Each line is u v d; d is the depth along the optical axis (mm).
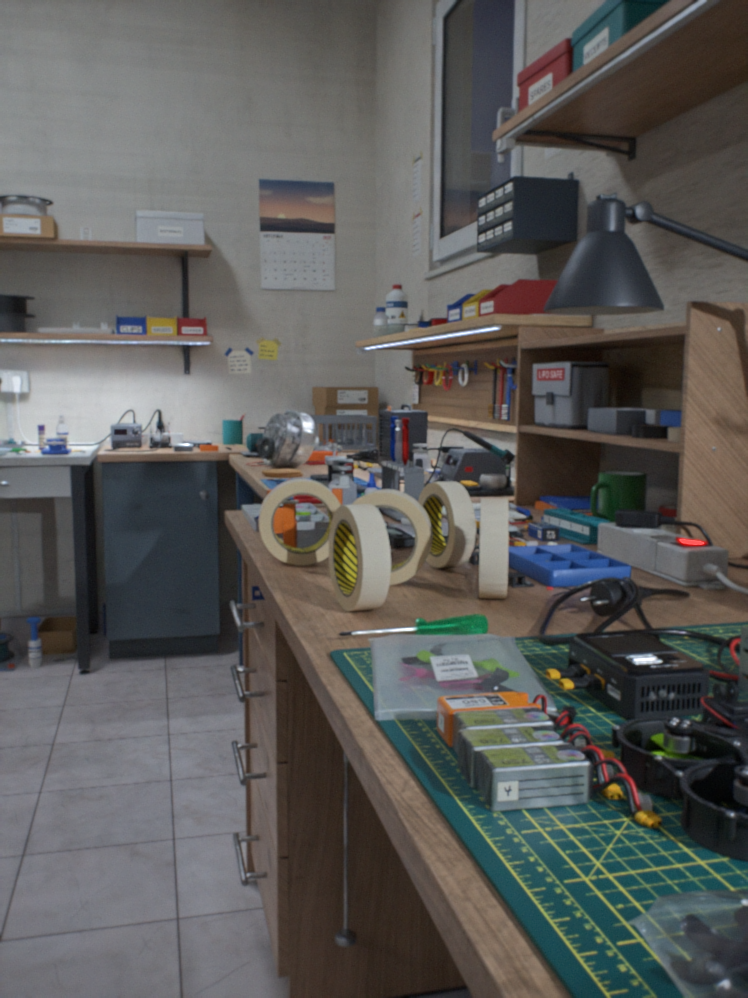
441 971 1483
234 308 3652
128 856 1924
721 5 1130
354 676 751
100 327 3543
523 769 513
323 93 3632
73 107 3427
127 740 2546
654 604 1016
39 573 3599
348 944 1389
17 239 3235
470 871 458
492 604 1012
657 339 1394
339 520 988
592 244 1001
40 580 3603
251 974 1543
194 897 1772
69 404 3550
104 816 2100
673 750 556
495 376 2377
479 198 2152
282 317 3700
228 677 3095
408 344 2877
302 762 1385
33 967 1558
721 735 546
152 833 2023
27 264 3455
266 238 3643
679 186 1602
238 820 2085
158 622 3257
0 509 3537
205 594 3284
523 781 514
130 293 3553
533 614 969
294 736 1377
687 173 1578
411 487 1609
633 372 1723
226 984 1517
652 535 1210
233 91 3553
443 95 2894
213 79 3530
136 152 3497
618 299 971
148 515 3204
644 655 690
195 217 3385
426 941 1470
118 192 3499
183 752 2466
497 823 501
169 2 3461
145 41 3458
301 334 3726
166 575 3244
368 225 3736
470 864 464
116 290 3540
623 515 1274
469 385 2614
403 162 3318
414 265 3212
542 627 881
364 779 603
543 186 1955
